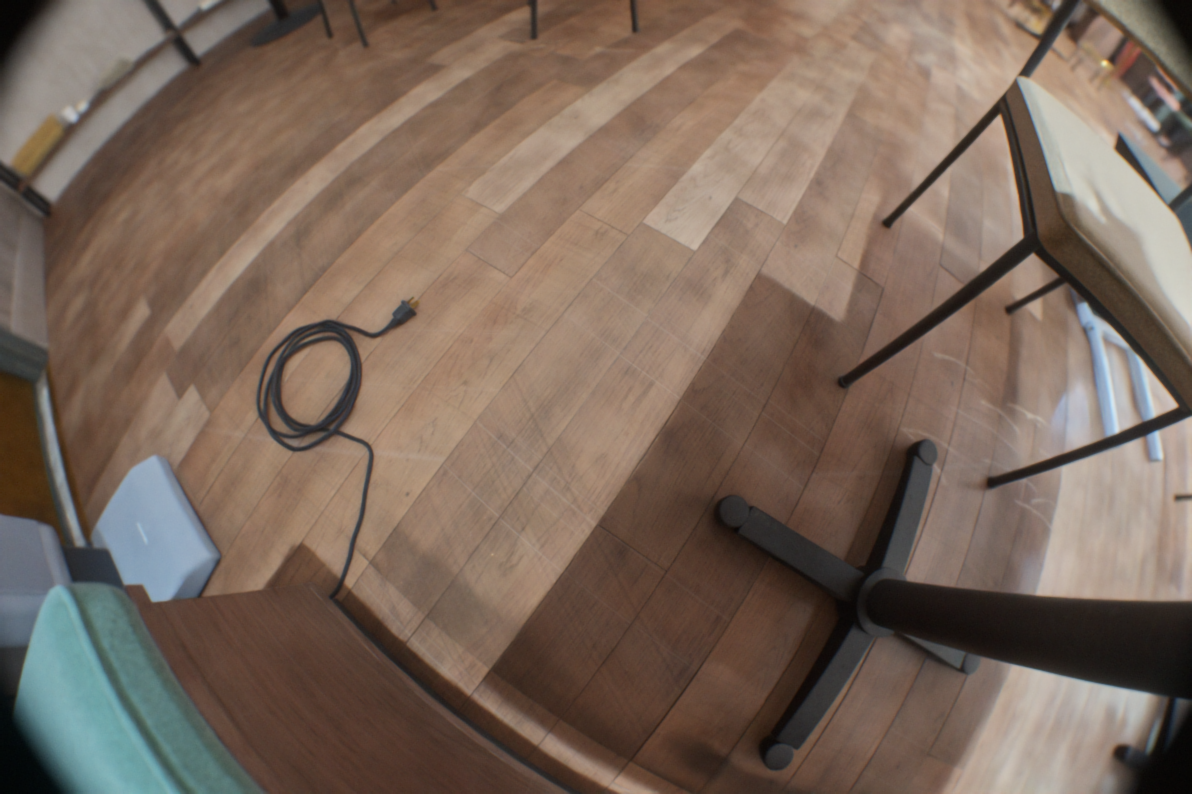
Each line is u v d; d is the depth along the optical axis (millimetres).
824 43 1111
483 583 531
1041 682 415
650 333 669
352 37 1153
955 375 644
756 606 518
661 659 494
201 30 1284
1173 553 450
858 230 762
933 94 1045
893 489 572
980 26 1596
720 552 547
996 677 436
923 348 664
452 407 624
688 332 670
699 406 625
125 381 638
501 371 645
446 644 498
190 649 206
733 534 556
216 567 513
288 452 593
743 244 738
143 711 109
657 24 1092
